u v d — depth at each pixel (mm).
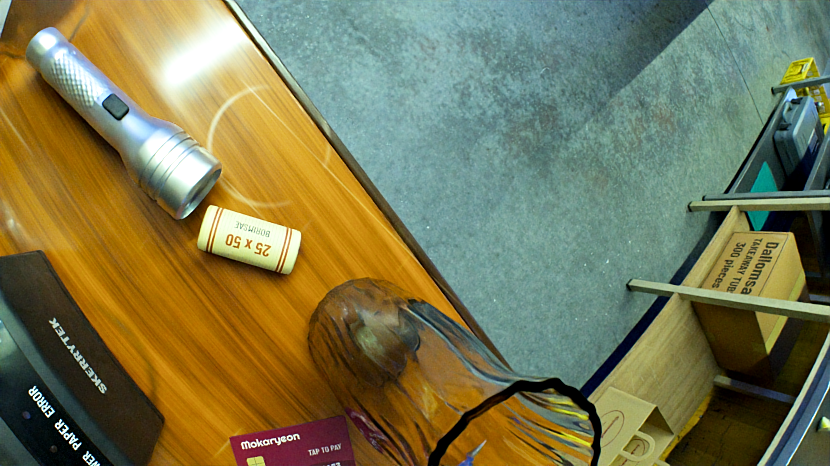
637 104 1542
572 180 1446
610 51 1505
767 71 1881
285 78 308
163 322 284
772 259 1130
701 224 1659
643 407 1046
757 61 1848
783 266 1112
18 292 193
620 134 1512
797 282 1149
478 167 1344
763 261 1157
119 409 225
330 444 316
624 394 1132
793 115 1622
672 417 1304
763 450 1029
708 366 1356
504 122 1370
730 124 1738
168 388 284
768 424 1102
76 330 236
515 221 1382
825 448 657
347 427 320
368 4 1244
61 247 262
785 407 1109
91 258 269
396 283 331
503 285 1372
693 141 1644
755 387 1199
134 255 278
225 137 296
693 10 1678
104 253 272
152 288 282
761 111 1840
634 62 1542
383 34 1258
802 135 1561
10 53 244
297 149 310
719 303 1135
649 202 1557
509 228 1376
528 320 1401
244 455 297
